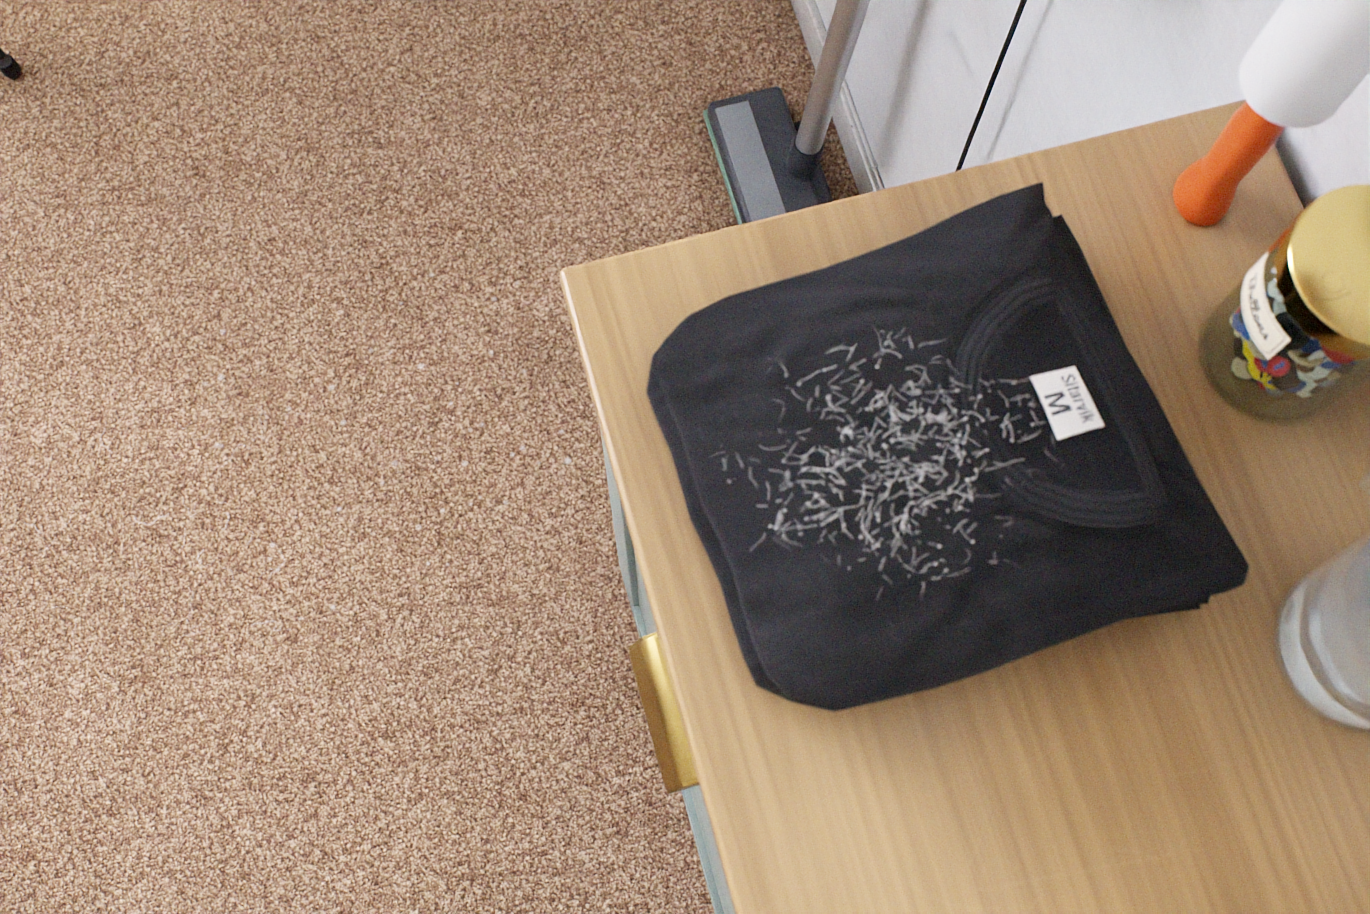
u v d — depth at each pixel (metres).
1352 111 0.730
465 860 1.442
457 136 1.701
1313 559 0.708
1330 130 0.753
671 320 0.744
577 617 1.521
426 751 1.475
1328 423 0.731
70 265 1.641
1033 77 1.119
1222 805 0.670
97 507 1.551
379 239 1.657
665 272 0.752
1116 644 0.694
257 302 1.630
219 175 1.680
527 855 1.444
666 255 0.755
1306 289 0.627
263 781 1.463
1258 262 0.674
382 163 1.688
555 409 1.594
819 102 1.489
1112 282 0.754
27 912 1.420
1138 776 0.674
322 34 1.742
